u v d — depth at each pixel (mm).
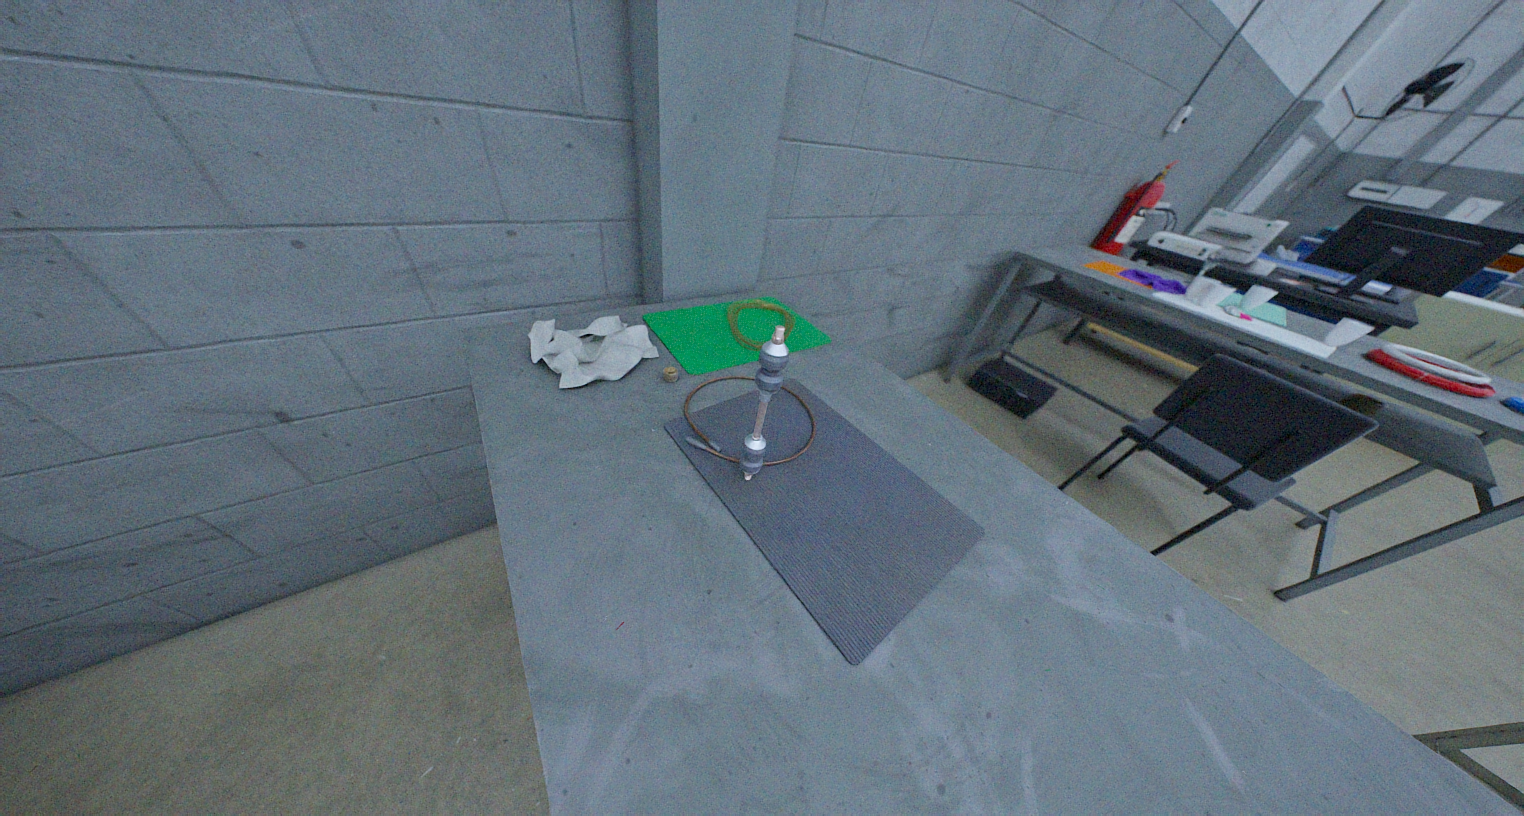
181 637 989
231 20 513
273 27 532
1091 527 574
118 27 477
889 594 446
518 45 665
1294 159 4530
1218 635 467
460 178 732
